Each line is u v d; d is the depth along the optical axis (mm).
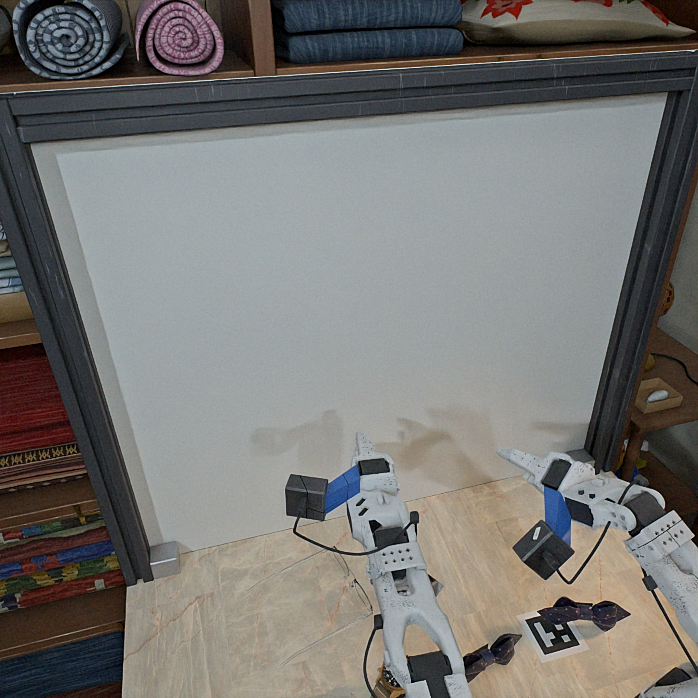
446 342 892
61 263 667
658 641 820
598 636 828
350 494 652
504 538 975
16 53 1097
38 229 619
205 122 611
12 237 616
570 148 786
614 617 816
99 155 636
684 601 530
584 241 868
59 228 662
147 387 793
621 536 973
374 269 797
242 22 874
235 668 801
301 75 646
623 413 1025
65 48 759
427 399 939
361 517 632
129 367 771
